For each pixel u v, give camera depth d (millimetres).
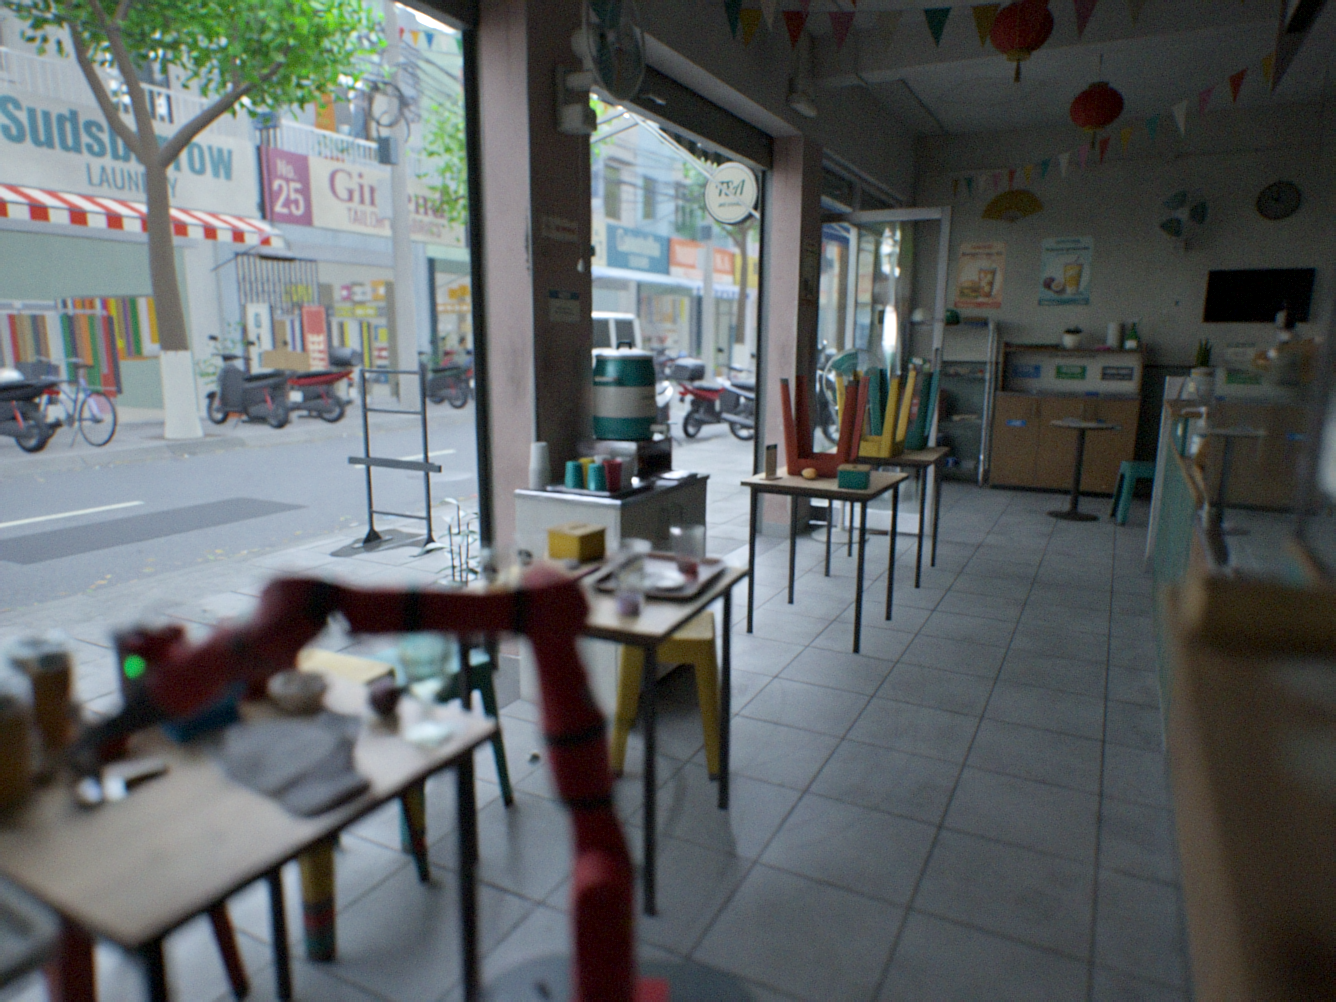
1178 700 677
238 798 1189
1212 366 7304
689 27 3940
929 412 5138
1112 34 4673
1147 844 2352
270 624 942
